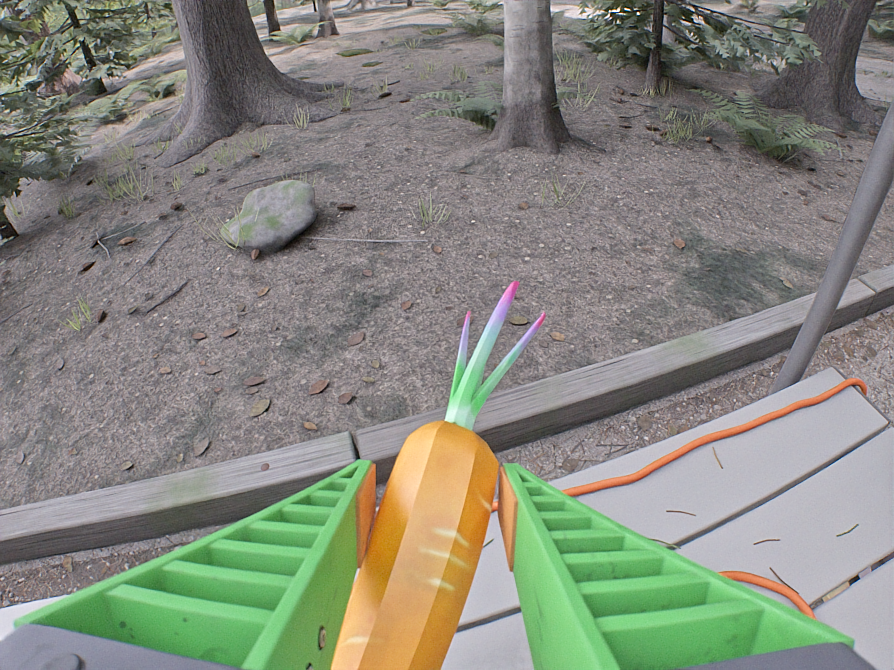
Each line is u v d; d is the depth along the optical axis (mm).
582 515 95
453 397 147
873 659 185
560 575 69
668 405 1218
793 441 294
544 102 2229
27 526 926
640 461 301
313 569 69
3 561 950
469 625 239
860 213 247
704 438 301
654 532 262
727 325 1278
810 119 2982
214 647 55
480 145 2498
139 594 56
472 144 2633
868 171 233
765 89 3257
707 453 298
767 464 284
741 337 1235
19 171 2231
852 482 261
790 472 276
